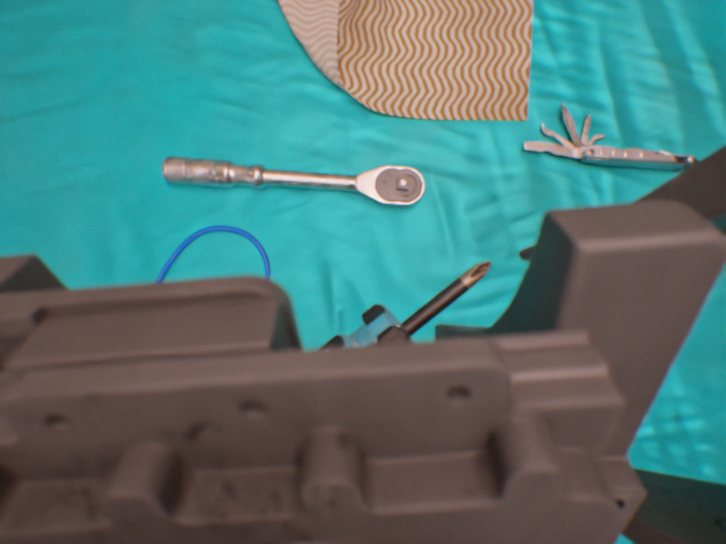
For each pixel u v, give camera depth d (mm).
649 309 60
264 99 440
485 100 432
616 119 429
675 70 428
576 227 56
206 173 413
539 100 431
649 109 428
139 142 443
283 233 436
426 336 429
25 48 450
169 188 441
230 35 443
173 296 51
